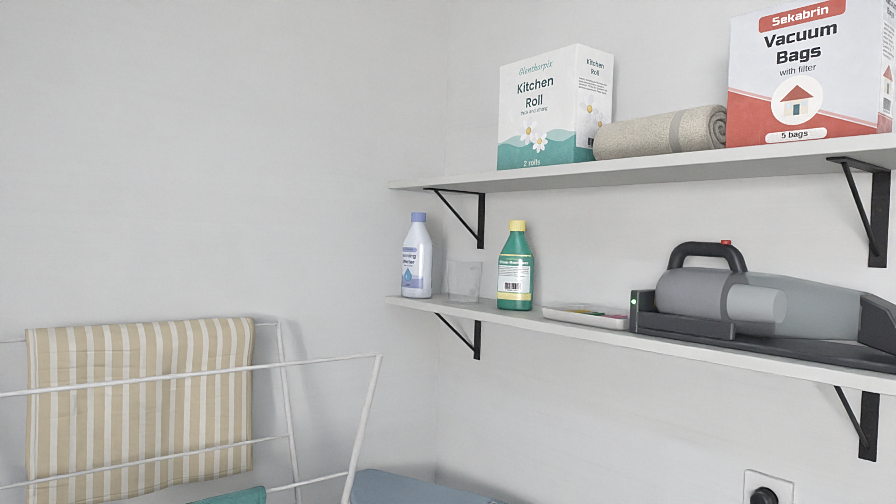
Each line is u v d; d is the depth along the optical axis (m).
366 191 1.625
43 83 1.167
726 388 1.130
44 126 1.171
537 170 1.196
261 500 1.016
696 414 1.176
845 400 0.872
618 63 1.320
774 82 0.870
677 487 1.205
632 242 1.290
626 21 1.305
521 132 1.273
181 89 1.324
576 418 1.402
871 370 0.788
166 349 1.224
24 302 1.162
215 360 1.292
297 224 1.506
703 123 0.960
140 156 1.279
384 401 1.687
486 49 1.649
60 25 1.181
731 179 1.126
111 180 1.247
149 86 1.284
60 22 1.180
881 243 0.938
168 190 1.316
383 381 1.682
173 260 1.328
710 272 1.010
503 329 1.590
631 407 1.289
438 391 1.801
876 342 0.821
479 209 1.659
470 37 1.701
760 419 1.082
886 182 0.933
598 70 1.193
